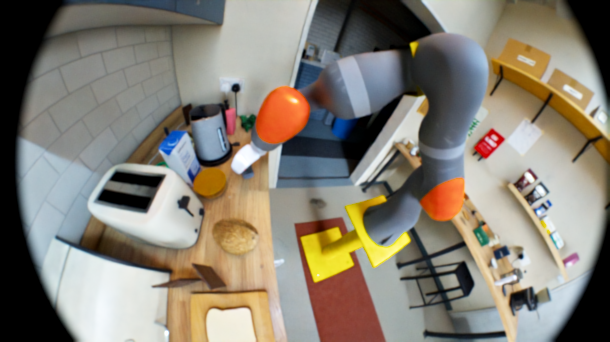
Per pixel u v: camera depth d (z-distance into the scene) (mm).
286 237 1173
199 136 389
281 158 1919
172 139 272
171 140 268
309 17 499
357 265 1127
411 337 595
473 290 629
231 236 264
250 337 153
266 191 492
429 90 191
